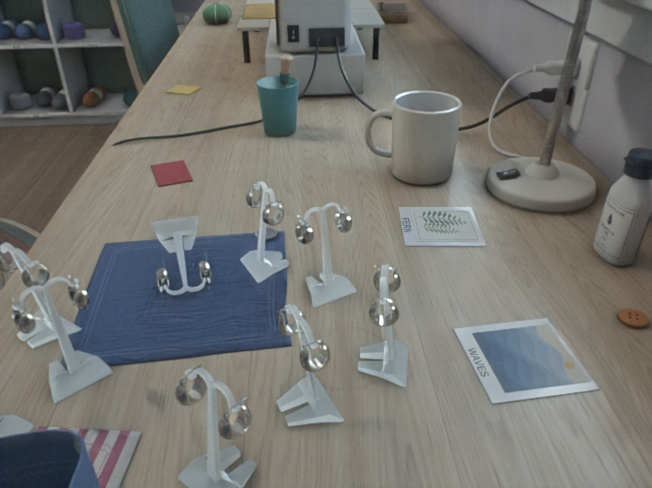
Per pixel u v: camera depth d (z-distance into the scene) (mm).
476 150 817
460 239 616
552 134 671
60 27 2874
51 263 589
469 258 587
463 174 752
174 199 704
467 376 449
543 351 469
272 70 990
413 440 398
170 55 1284
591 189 676
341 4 940
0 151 2761
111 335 493
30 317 403
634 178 529
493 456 386
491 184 702
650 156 521
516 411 419
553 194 664
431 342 482
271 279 559
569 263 577
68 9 2984
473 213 663
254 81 1110
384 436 401
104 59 3180
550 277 557
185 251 603
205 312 518
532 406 422
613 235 560
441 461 384
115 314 517
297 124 913
